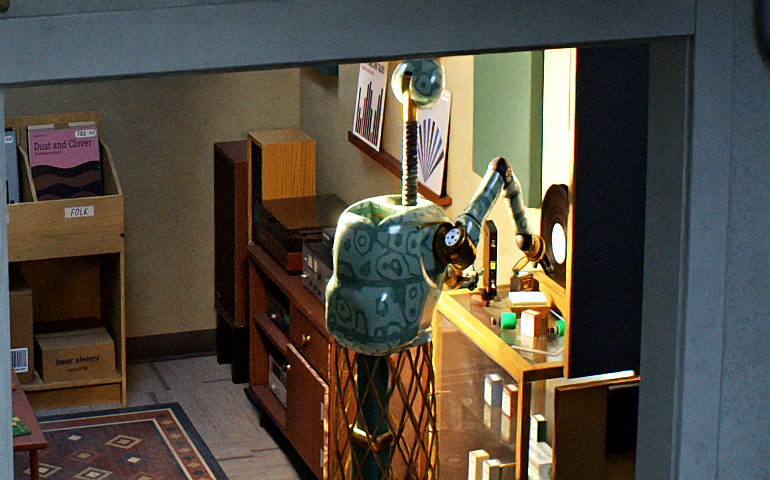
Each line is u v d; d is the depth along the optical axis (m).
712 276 2.832
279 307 7.987
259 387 8.240
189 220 9.030
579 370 5.466
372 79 7.966
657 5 2.751
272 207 8.291
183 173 8.992
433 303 5.431
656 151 2.896
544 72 6.303
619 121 5.379
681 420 2.859
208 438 8.168
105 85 8.862
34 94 8.804
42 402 8.538
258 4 2.633
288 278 7.749
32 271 8.886
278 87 9.022
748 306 2.869
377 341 5.328
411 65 5.435
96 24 2.594
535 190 6.356
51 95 8.820
